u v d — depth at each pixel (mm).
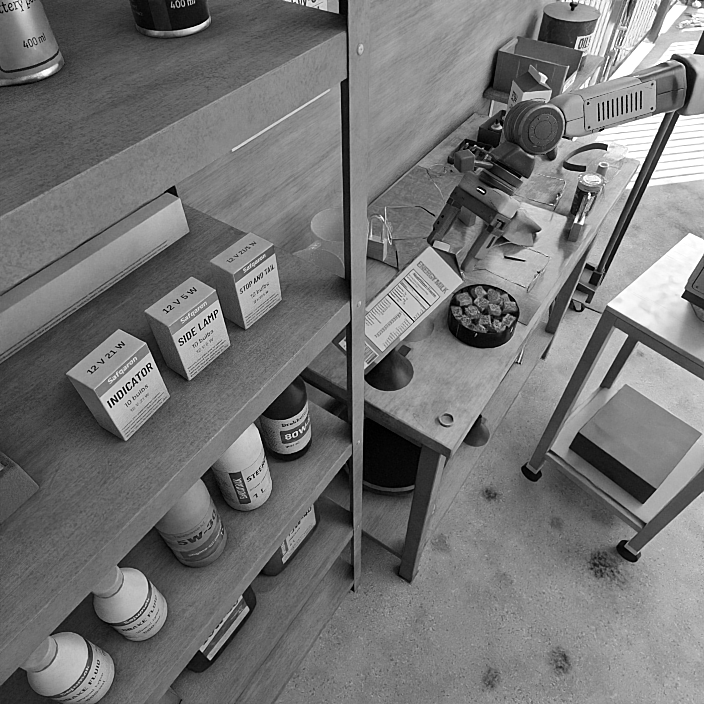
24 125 368
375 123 1352
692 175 3225
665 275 1358
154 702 771
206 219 848
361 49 501
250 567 863
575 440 1730
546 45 1804
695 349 1199
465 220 1432
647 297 1307
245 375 646
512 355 1148
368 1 481
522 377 2043
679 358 1220
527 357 2107
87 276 709
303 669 1559
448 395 1081
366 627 1631
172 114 378
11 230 308
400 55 1311
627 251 2770
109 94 398
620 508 1654
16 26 384
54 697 669
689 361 1205
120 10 513
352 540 1482
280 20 494
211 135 400
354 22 477
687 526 1829
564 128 797
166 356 633
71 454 578
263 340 683
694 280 1184
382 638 1611
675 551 1775
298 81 453
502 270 1319
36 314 671
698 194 3097
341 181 1338
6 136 359
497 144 1682
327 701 1508
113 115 377
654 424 1715
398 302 896
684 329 1238
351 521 1327
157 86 407
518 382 2028
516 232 1379
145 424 602
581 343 2365
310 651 1589
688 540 1798
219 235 822
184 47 455
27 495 540
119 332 563
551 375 2251
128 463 571
